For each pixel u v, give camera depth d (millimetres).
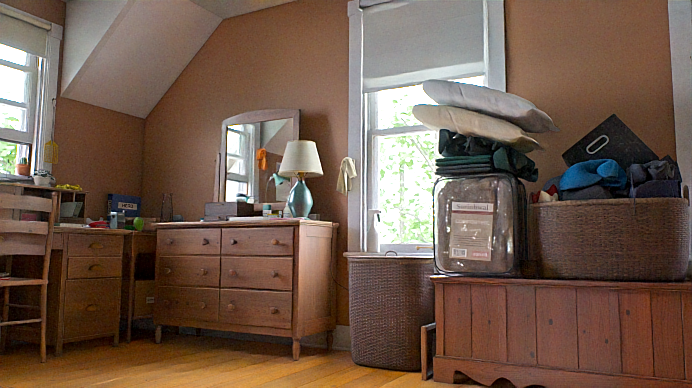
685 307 2170
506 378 2455
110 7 3711
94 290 3365
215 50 4230
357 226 3464
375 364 2893
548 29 3027
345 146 3584
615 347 2269
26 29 3654
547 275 2556
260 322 3202
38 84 3769
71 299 3229
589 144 2602
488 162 2643
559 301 2396
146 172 4471
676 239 2255
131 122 4420
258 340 3735
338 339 3453
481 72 3140
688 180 2624
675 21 2715
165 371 2795
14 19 3588
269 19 3999
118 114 4313
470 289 2590
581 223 2382
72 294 3236
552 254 2501
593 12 2922
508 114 2633
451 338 2611
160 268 3637
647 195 2301
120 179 4303
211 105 4195
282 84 3884
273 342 3673
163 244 3645
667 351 2185
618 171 2439
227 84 4136
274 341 3673
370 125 3600
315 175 3495
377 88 3457
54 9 3878
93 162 4098
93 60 3823
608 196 2352
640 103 2771
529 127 2751
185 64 4348
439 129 2815
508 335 2486
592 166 2432
